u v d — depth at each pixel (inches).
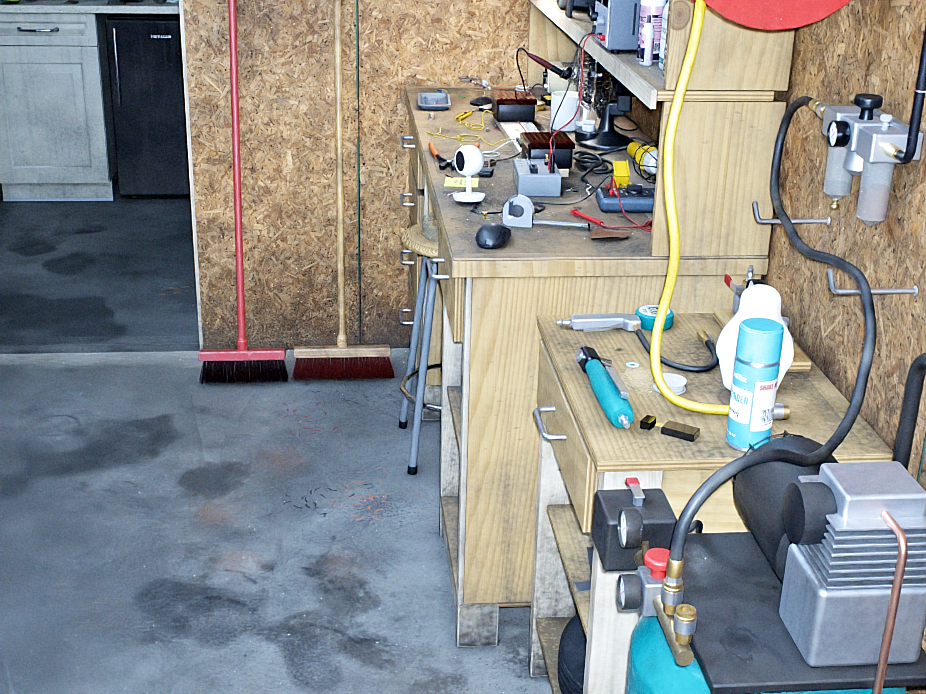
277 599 114.89
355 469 138.29
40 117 223.18
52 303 183.03
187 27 151.74
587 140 127.60
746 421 73.95
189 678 104.03
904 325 73.90
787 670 58.60
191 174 158.66
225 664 105.87
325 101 156.73
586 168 118.64
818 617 57.59
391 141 159.45
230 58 150.66
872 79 77.72
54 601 113.73
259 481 135.27
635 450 74.66
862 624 57.88
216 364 158.38
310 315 167.41
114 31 217.32
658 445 75.34
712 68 90.68
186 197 235.60
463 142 128.82
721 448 75.15
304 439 144.68
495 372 98.57
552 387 88.06
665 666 62.42
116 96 223.26
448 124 136.37
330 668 105.70
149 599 114.39
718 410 78.58
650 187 114.35
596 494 67.46
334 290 166.39
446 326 116.83
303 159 159.28
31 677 103.61
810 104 82.79
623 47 104.60
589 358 83.73
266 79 155.01
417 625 111.67
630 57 103.70
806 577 58.61
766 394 73.25
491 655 107.88
